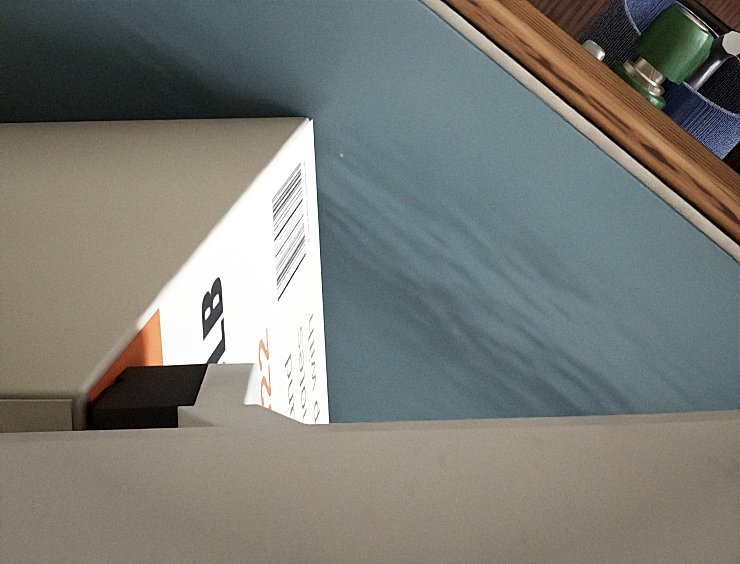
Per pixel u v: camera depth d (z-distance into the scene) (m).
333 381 0.280
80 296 0.178
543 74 0.270
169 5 0.273
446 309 0.276
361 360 0.279
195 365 0.162
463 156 0.271
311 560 0.091
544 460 0.106
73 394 0.150
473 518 0.097
